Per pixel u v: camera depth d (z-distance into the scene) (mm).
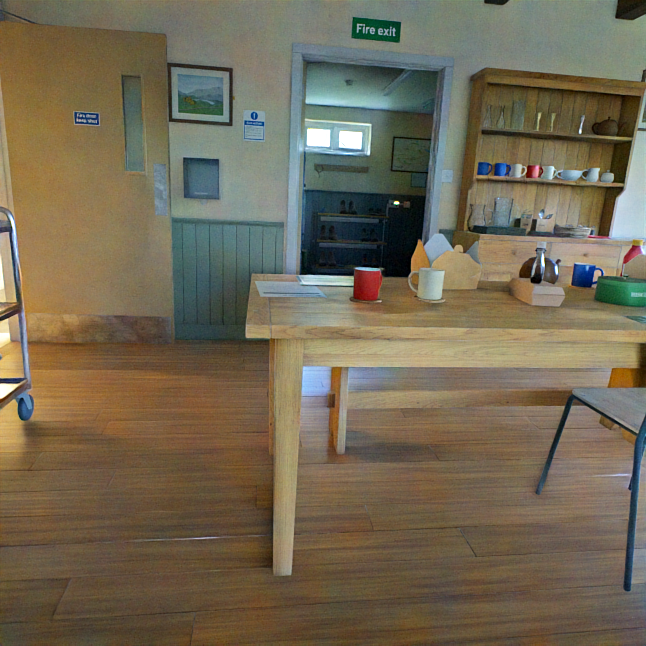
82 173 3174
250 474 1917
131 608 1269
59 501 1692
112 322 3425
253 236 3568
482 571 1461
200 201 3347
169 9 3153
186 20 3181
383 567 1457
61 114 3080
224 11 3196
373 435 2296
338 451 2103
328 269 7297
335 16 3287
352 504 1758
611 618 1313
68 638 1175
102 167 3174
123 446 2082
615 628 1282
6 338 3499
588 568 1496
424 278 1542
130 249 3314
